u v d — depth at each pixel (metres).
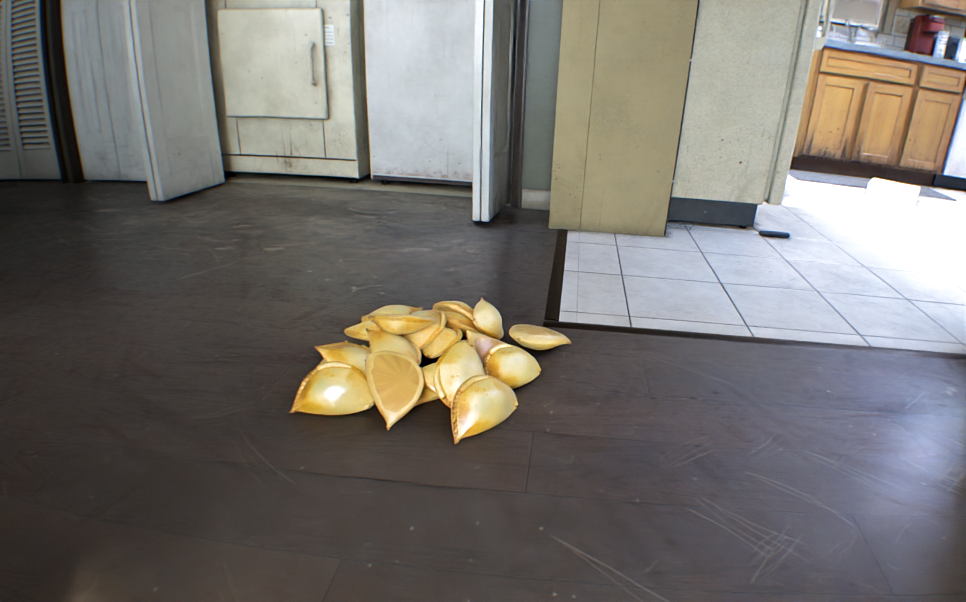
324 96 2.353
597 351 1.235
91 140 2.314
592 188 2.045
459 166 2.516
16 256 1.513
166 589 0.604
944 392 1.170
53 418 0.857
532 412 1.003
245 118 2.430
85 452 0.795
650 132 1.951
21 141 2.315
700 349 1.280
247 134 2.462
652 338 1.314
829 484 0.875
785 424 1.024
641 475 0.869
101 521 0.679
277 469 0.816
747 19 1.946
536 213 2.308
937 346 1.389
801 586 0.688
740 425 1.012
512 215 2.251
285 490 0.778
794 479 0.882
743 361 1.241
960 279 1.940
